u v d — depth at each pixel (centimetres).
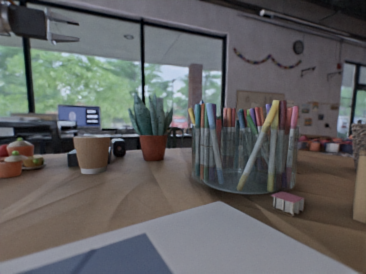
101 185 46.4
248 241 24.7
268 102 421.4
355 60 523.0
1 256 21.8
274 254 22.3
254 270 19.8
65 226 28.1
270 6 409.7
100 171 57.8
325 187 46.1
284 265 20.6
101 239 24.9
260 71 407.5
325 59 476.0
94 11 294.1
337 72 463.6
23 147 66.0
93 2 283.3
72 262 20.8
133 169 62.2
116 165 67.8
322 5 382.6
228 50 374.1
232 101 390.0
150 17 315.8
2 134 215.3
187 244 24.0
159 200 37.7
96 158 56.0
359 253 22.7
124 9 299.4
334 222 29.8
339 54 492.9
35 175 54.5
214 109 43.8
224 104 390.1
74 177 52.8
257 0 396.3
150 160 75.5
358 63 535.9
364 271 20.0
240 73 389.8
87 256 21.7
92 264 20.5
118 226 28.2
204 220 29.9
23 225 28.3
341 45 492.0
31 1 265.5
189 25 340.9
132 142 325.8
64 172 58.0
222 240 24.8
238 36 378.9
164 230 27.0
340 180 51.8
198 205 35.6
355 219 30.5
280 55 422.6
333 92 500.2
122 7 298.1
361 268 20.4
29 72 268.9
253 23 388.3
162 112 74.9
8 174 51.7
